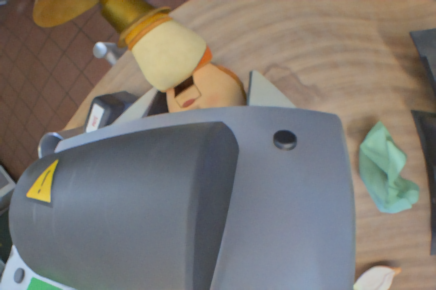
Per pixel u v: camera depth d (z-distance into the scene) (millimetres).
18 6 568
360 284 240
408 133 79
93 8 607
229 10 112
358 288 244
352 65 81
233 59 162
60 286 65
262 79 67
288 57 128
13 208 56
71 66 958
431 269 142
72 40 812
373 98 92
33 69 1037
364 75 78
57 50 885
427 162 71
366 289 234
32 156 1710
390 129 101
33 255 57
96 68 928
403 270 188
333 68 103
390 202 128
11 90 1233
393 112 81
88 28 727
